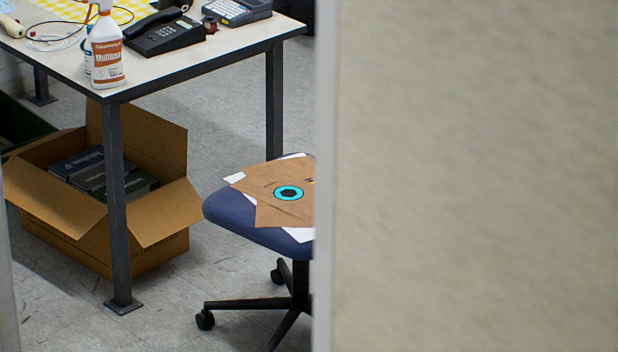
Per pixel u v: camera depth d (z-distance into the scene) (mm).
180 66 4062
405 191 1375
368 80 1361
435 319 1404
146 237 4283
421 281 1401
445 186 1330
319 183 1470
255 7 4322
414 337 1438
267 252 4600
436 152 1324
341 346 1536
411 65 1310
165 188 4411
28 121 5056
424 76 1302
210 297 4371
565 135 1198
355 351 1520
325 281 1518
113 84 3931
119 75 3928
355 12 1343
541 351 1306
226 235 4689
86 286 4415
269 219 3874
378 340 1484
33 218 4634
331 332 1541
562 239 1240
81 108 5496
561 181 1218
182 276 4472
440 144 1317
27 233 4685
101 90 3923
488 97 1251
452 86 1280
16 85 5571
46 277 4455
